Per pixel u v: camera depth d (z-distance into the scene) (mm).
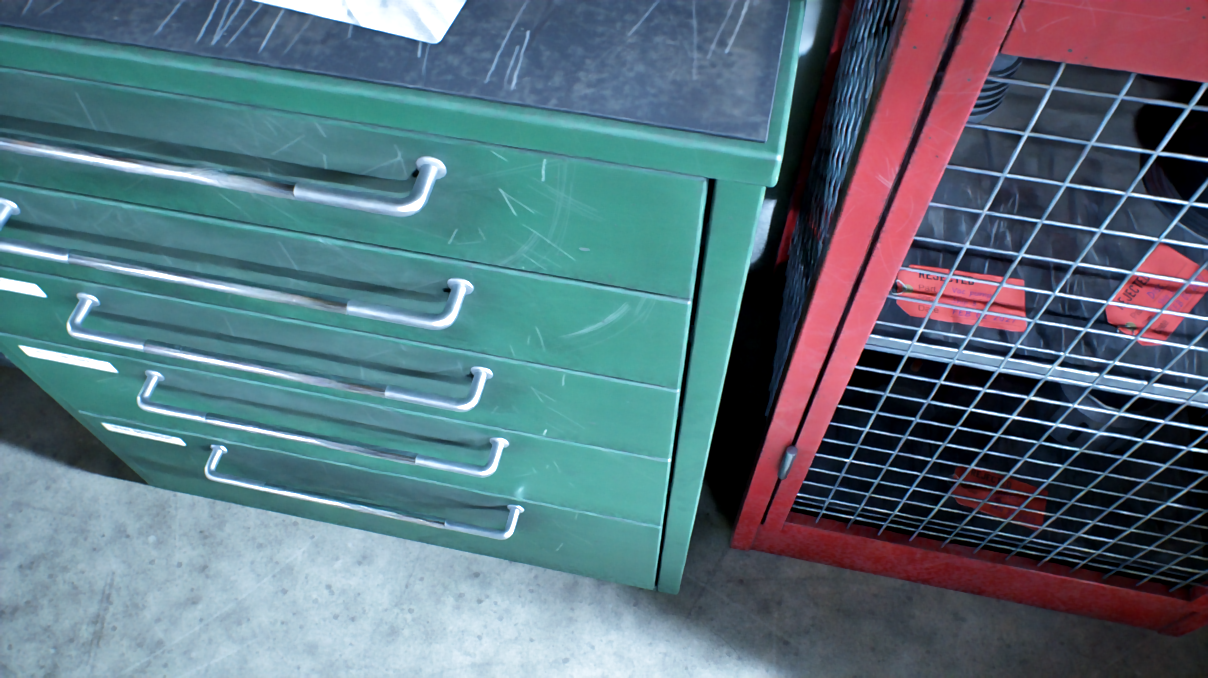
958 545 1206
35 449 1435
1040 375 830
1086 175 979
